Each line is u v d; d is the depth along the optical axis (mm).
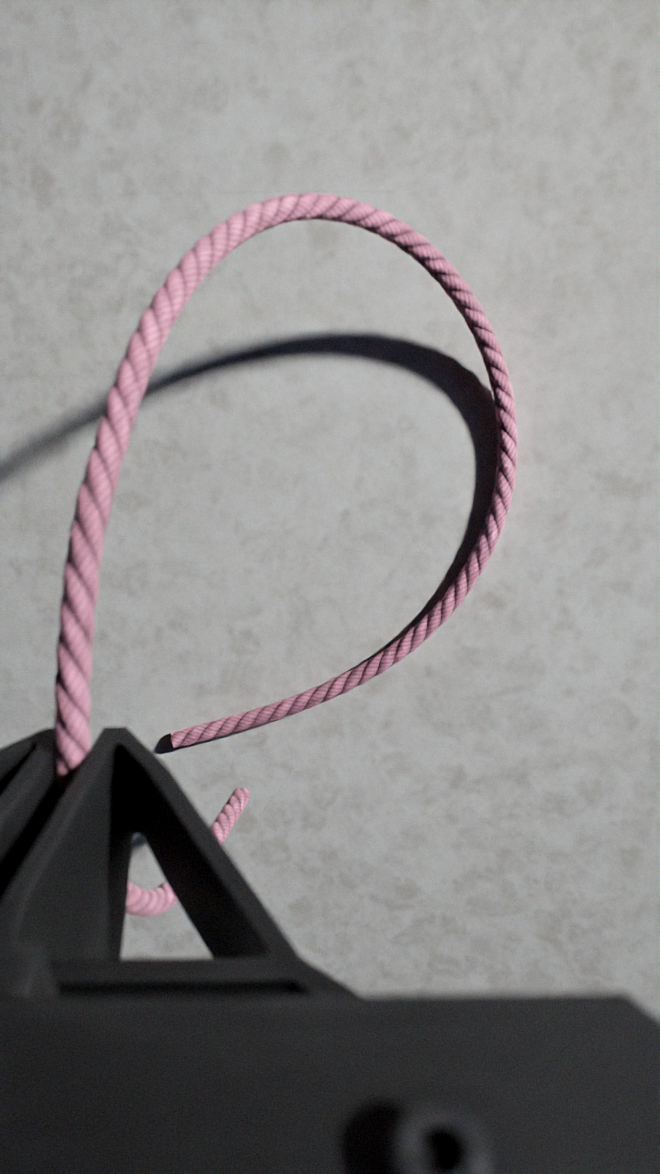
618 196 181
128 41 190
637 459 193
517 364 192
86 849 103
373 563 208
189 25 188
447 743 215
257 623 216
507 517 200
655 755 207
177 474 211
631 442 192
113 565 219
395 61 183
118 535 217
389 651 208
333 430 202
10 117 198
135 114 194
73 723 110
